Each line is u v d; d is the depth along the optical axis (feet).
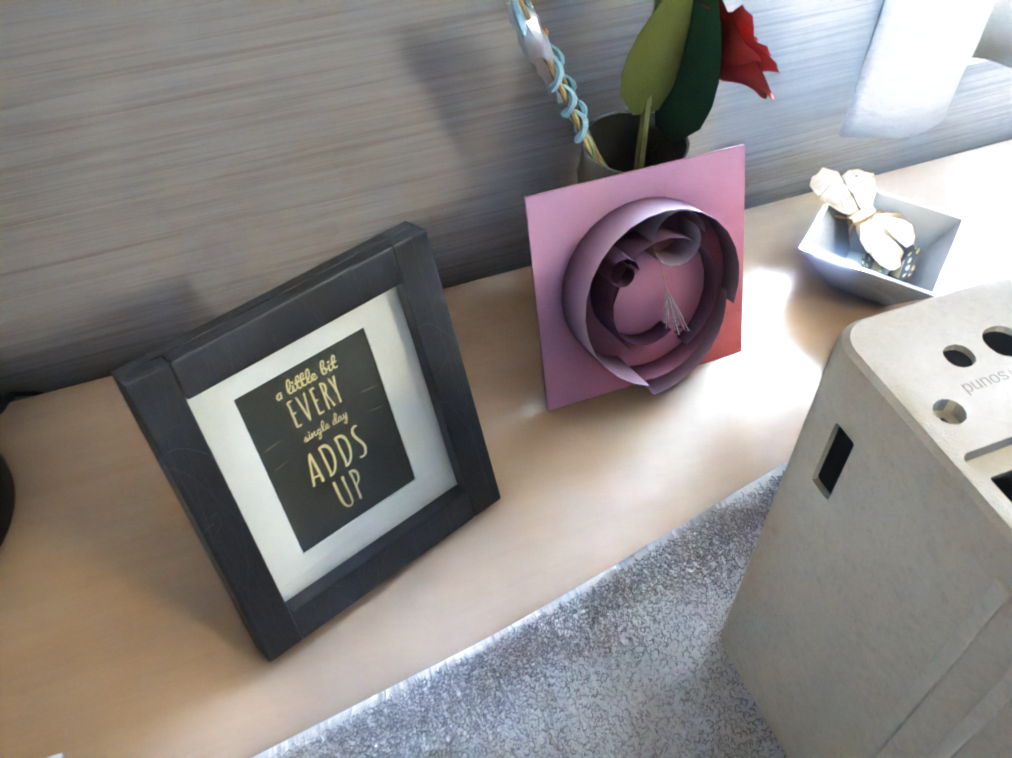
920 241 2.331
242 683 1.650
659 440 2.015
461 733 1.585
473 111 2.044
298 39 1.780
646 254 1.971
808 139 2.512
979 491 0.972
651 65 1.865
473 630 1.722
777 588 1.427
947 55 2.018
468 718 1.601
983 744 1.064
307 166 1.985
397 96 1.947
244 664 1.673
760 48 1.879
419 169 2.100
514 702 1.617
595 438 2.016
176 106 1.782
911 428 1.035
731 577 1.782
